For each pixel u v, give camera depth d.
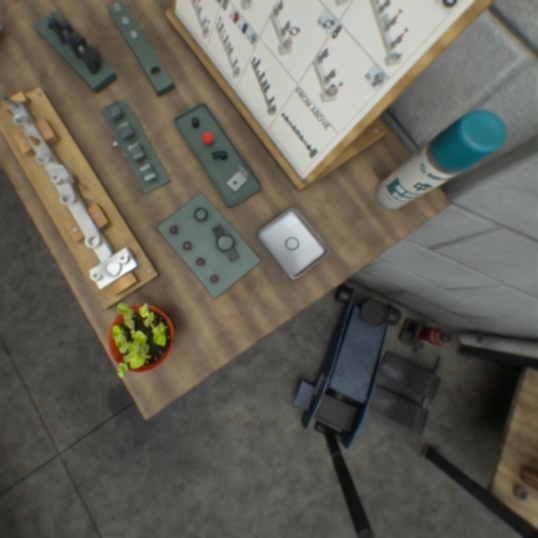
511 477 0.929
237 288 0.469
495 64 0.353
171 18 0.547
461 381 1.263
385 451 1.213
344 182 0.502
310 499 1.180
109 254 0.445
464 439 1.220
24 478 1.202
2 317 1.320
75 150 0.502
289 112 0.455
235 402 1.250
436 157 0.350
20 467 1.205
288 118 0.460
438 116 0.453
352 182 0.502
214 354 0.450
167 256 0.479
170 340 0.400
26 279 1.352
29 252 1.376
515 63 0.337
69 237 0.473
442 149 0.338
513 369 1.272
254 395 1.255
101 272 0.432
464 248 0.612
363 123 0.382
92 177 0.493
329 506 1.176
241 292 0.468
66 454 1.214
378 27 0.329
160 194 0.499
